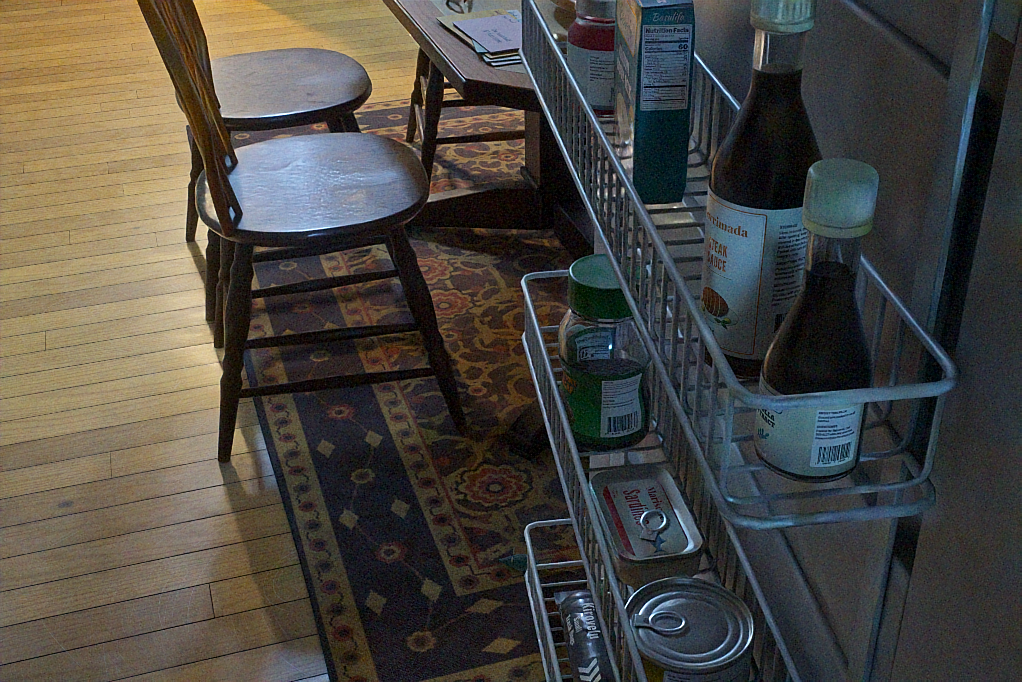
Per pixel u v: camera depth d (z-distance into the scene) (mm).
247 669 1805
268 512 2114
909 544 595
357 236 2074
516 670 1787
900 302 546
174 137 3592
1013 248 457
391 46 4280
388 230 2102
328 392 2419
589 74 891
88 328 2658
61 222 3114
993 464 485
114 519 2105
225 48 4292
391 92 3885
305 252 2476
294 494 2146
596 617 1214
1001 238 465
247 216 2102
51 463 2245
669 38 723
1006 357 468
